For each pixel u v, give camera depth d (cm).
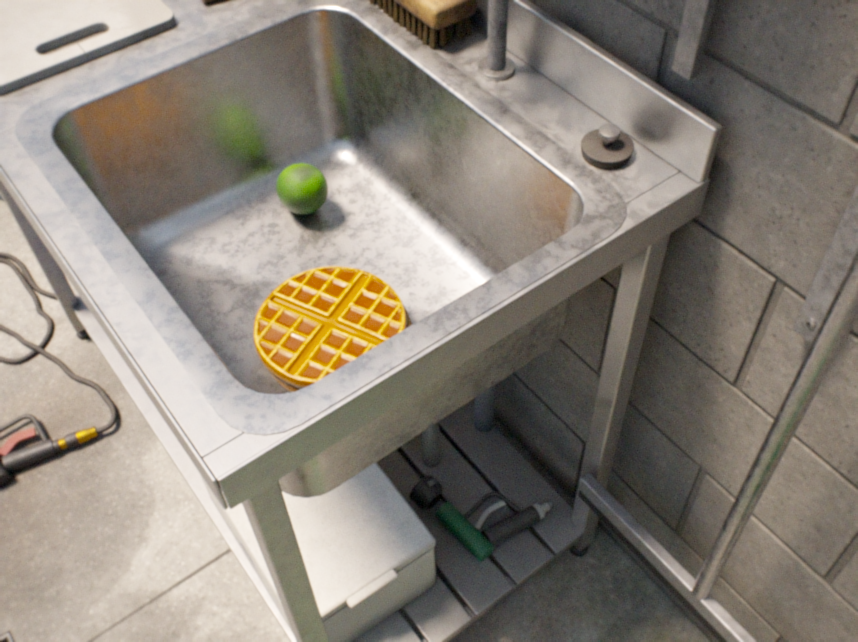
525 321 85.6
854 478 98.6
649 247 96.2
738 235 94.5
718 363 108.0
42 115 100.7
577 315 129.7
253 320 109.1
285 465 75.2
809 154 81.9
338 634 132.6
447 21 103.8
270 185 123.1
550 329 98.8
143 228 116.5
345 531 132.6
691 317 107.9
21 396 181.2
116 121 106.1
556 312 97.0
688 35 82.7
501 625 149.2
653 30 90.3
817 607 116.4
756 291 96.4
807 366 81.3
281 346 101.5
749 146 87.3
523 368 153.2
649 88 90.0
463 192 110.3
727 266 98.2
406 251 115.5
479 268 111.8
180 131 112.3
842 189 80.9
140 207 115.5
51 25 109.9
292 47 115.0
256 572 142.7
